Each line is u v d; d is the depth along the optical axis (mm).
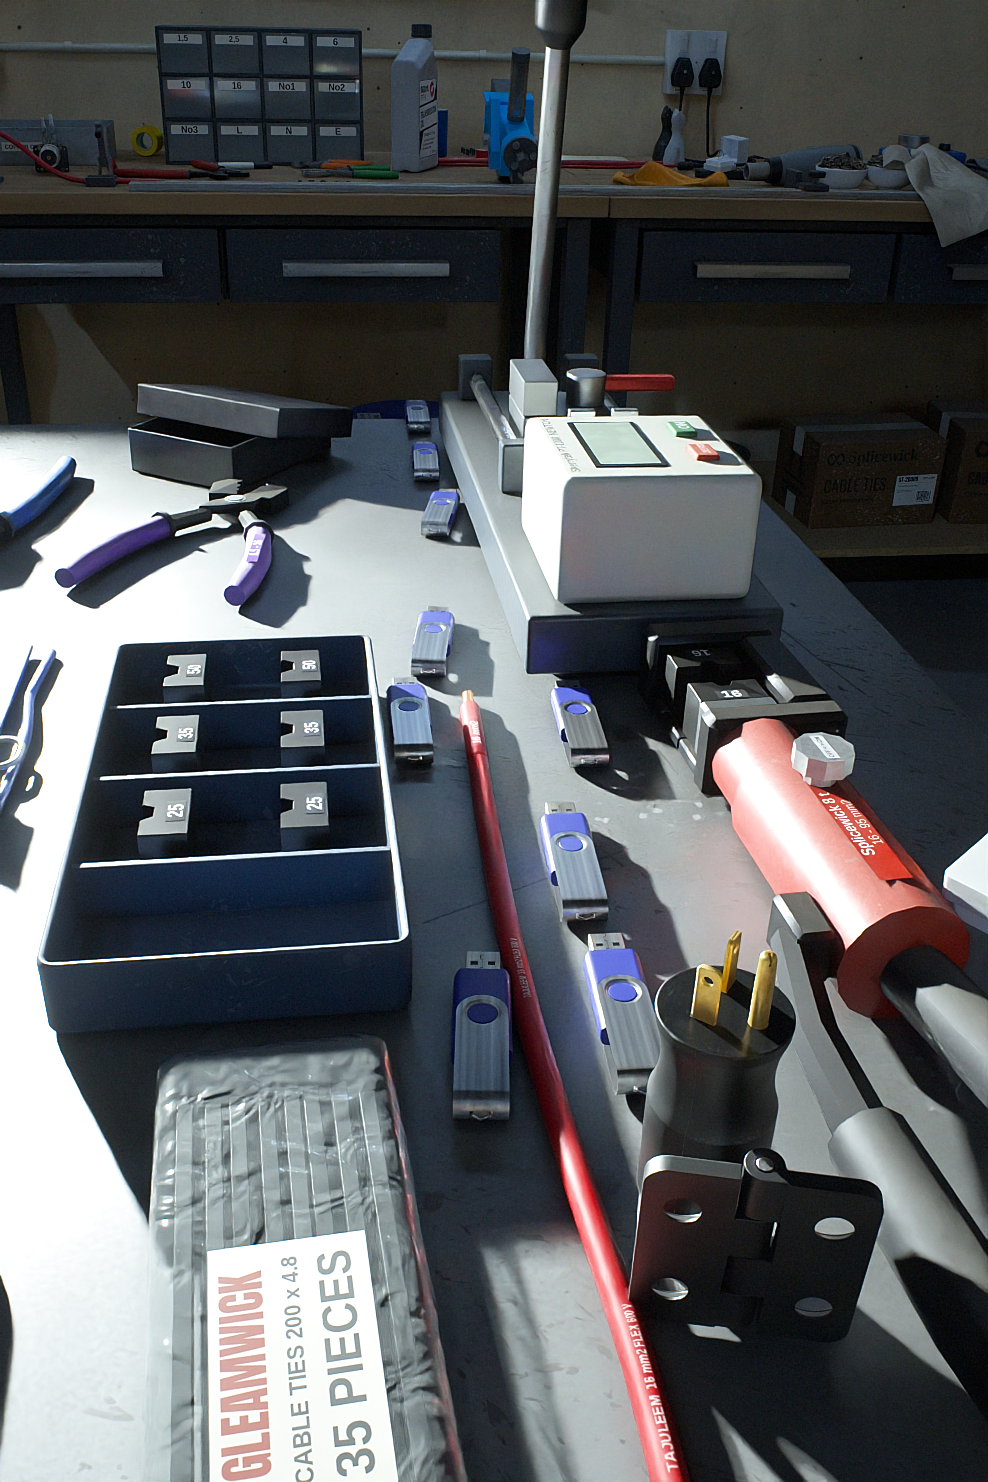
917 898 427
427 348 3208
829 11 2959
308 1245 334
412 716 601
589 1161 386
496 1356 329
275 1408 294
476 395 920
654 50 2949
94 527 829
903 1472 305
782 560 812
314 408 924
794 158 2552
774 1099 333
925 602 3060
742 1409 318
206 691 595
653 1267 325
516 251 3031
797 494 2992
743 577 646
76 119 2851
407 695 620
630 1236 362
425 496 898
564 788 569
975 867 437
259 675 631
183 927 471
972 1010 397
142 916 476
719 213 2394
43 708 619
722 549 636
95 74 2814
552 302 3100
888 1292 348
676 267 2461
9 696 617
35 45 2763
